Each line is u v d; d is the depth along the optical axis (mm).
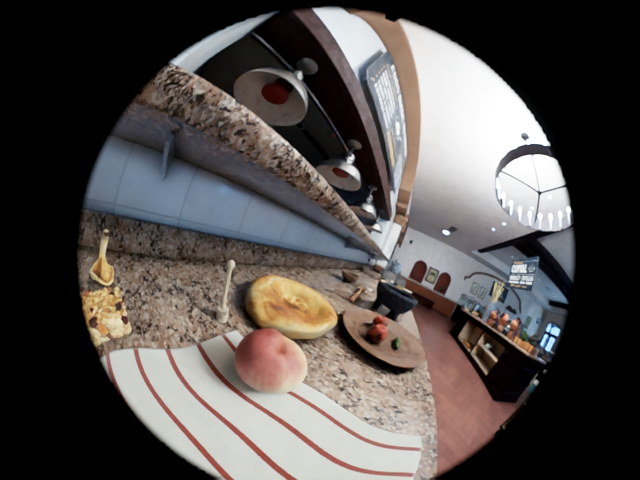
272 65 642
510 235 2012
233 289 299
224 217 364
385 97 609
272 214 515
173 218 232
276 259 598
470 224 3323
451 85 486
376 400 147
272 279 345
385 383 189
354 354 259
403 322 547
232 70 588
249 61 507
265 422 76
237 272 387
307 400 126
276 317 230
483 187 1741
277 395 119
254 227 473
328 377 179
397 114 887
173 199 214
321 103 556
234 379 112
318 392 144
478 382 951
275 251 575
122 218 95
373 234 2539
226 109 64
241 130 90
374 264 2840
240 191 372
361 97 494
